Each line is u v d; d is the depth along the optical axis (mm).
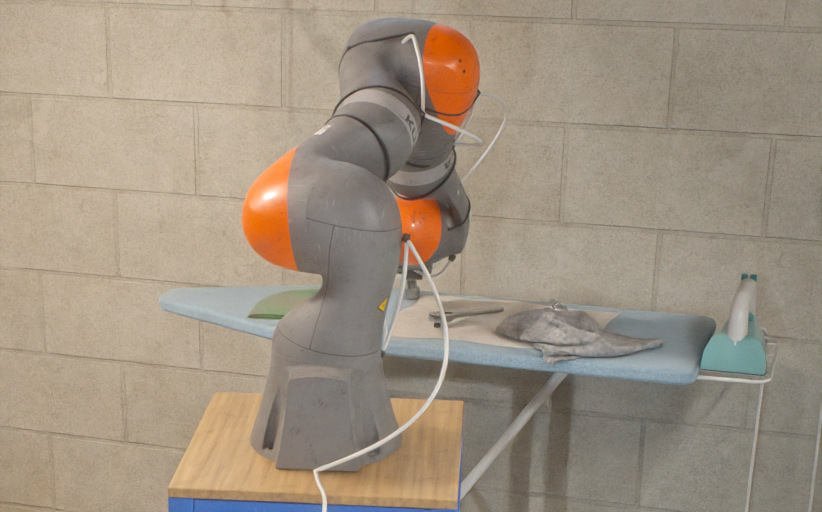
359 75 2666
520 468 3703
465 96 2748
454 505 2445
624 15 3275
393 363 3712
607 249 3457
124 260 3843
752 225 3341
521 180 3464
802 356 3403
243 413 2791
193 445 2653
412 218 3024
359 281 2477
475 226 3533
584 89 3353
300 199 2453
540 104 3394
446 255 3093
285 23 3510
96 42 3668
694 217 3373
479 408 3683
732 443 3519
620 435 3596
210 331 3836
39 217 3876
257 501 2485
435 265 3595
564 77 3358
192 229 3756
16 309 3988
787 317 3384
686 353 3103
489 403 3670
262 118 3604
